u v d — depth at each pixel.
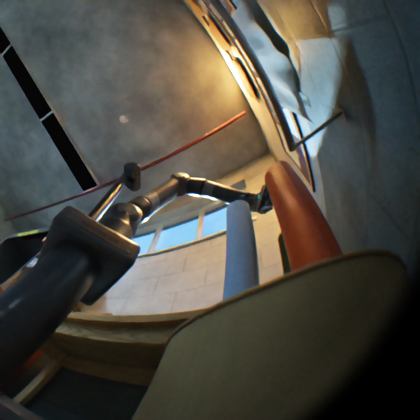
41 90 3.343
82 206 3.425
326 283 0.054
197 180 0.920
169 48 2.266
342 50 0.163
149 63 2.439
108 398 0.488
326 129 0.333
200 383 0.066
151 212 0.808
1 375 0.223
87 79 2.933
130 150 2.802
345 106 0.207
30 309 0.364
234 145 2.028
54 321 0.365
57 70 3.156
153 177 2.687
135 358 0.590
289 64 0.295
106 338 0.557
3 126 4.025
